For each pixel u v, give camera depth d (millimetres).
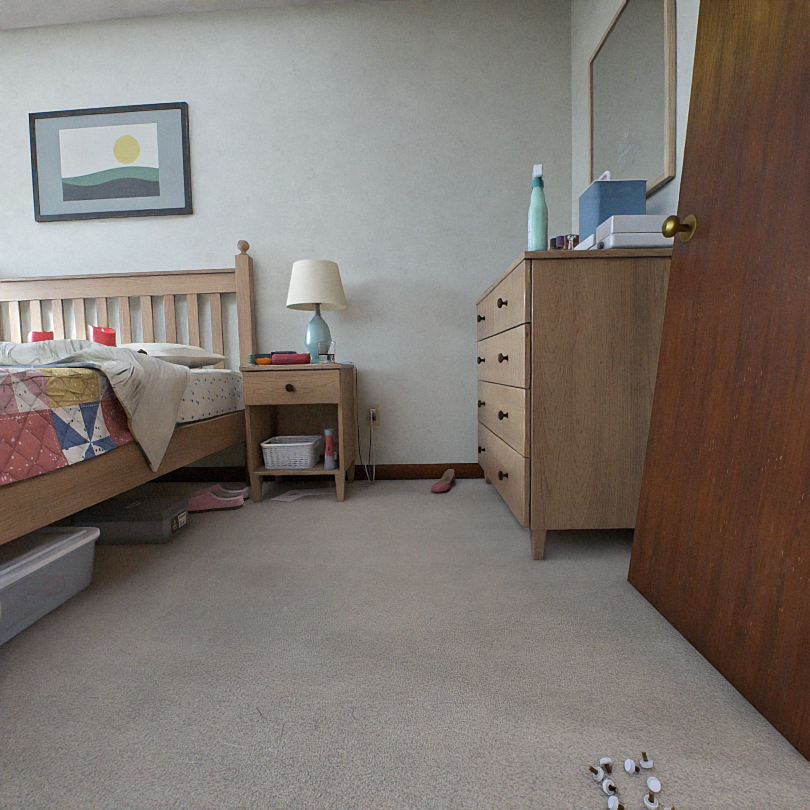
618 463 1276
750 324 809
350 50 2141
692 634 889
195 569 1303
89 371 1129
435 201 2197
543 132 2153
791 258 726
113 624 1016
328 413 2276
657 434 1091
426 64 2138
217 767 638
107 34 2163
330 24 2132
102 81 2185
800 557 661
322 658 888
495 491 2061
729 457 835
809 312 683
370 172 2193
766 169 794
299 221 2223
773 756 625
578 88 2043
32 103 2203
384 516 1748
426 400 2288
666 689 773
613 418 1265
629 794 581
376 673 841
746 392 806
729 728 681
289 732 703
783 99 761
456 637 950
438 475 2310
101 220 2249
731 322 861
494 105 2147
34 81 2193
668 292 1094
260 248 2241
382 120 2168
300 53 2149
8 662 875
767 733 666
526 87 2135
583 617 1011
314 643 939
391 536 1538
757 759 622
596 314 1240
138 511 1501
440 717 729
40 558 1012
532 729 698
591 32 1871
